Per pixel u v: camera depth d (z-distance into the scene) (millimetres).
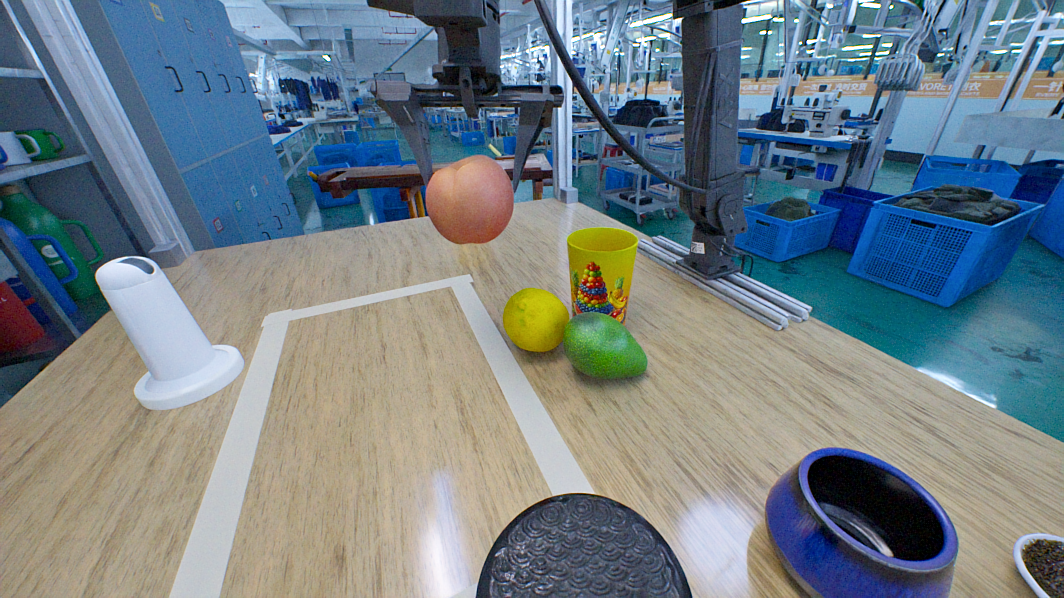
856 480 252
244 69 2726
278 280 643
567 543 163
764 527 263
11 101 1221
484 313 528
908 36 2498
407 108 318
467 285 605
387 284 617
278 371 430
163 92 1502
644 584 149
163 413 376
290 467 317
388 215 3793
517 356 442
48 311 951
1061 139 2879
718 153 471
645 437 335
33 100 1241
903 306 2199
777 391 379
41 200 1351
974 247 2000
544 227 845
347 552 257
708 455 316
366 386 404
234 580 243
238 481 306
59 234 1174
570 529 169
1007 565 236
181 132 1577
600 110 317
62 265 1186
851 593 194
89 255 1473
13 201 1095
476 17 255
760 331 471
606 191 4117
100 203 1422
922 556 220
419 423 357
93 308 1185
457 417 362
